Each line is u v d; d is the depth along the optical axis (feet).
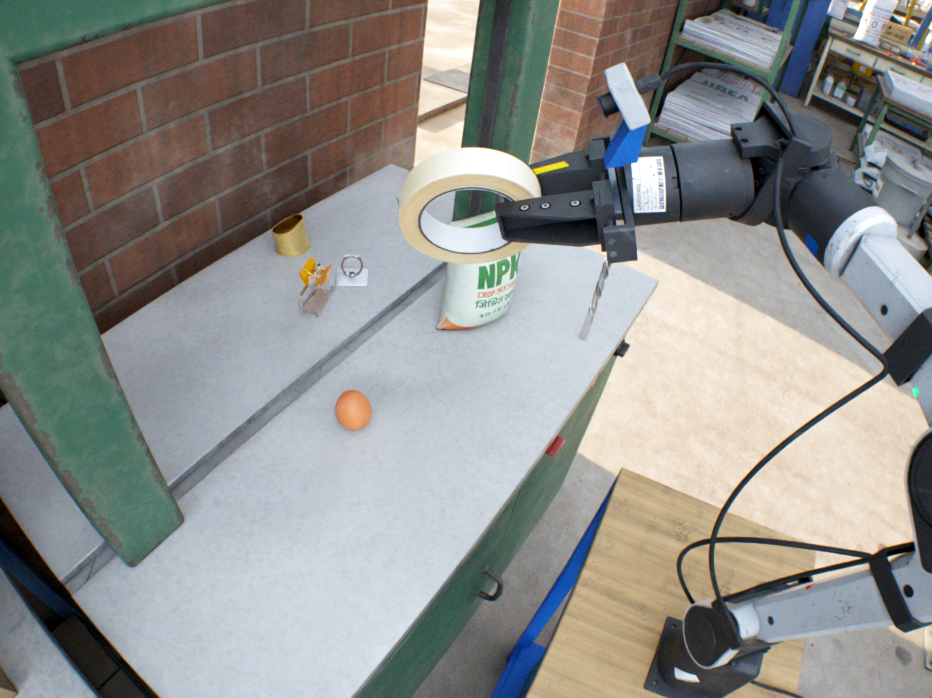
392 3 3.652
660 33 9.391
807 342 7.429
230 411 2.347
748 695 1.646
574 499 5.282
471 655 4.123
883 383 6.998
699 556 2.061
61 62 1.997
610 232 1.180
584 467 5.560
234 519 1.994
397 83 4.175
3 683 1.247
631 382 6.476
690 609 1.496
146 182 2.748
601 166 1.396
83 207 2.467
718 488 5.510
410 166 4.895
